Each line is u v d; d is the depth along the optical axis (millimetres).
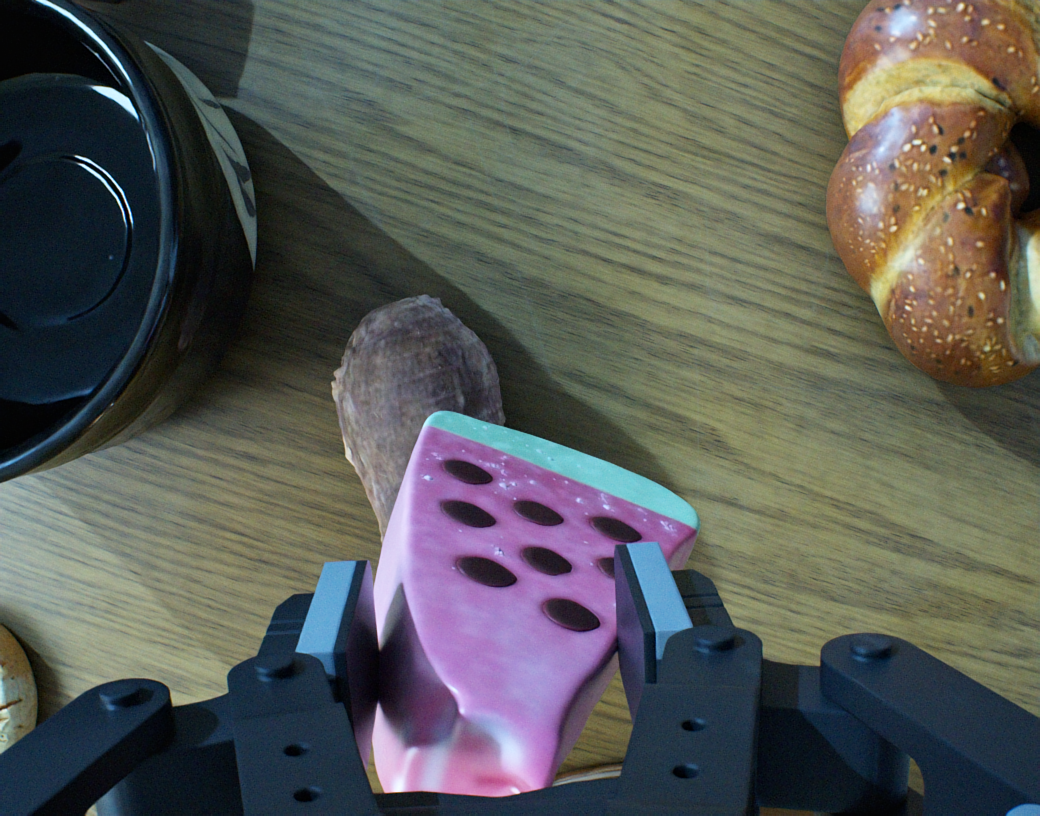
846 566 334
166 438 340
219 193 280
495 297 331
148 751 137
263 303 334
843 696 139
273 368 336
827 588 335
